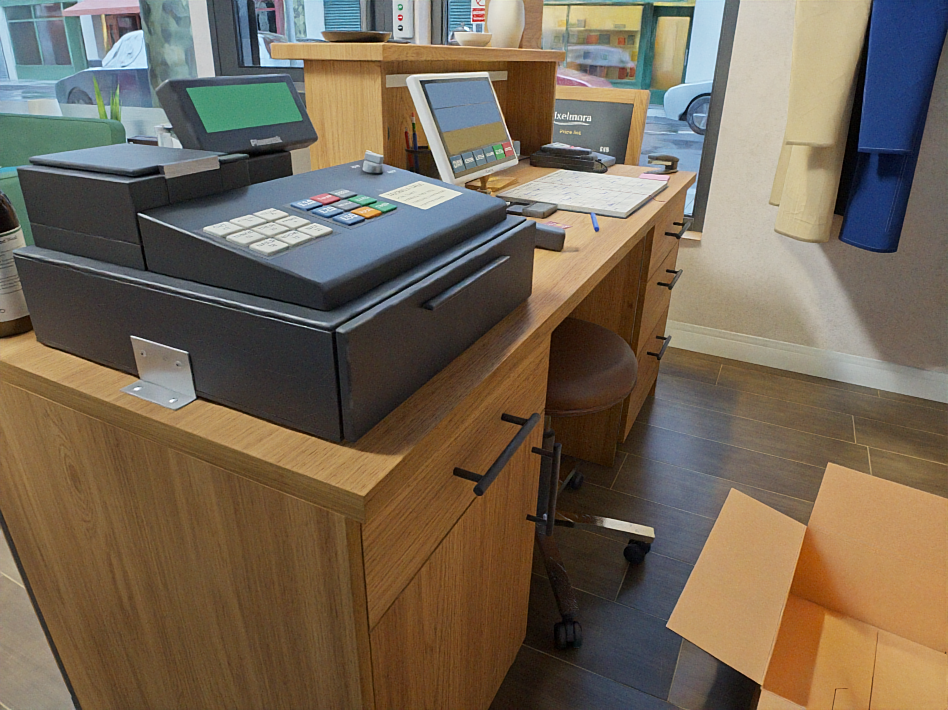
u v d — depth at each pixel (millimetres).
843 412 2107
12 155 3363
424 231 651
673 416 2065
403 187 777
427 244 640
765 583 1147
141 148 696
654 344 1923
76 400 622
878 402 2174
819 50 1488
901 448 1913
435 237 654
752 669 986
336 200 684
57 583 838
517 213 1302
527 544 1037
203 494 580
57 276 634
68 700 1105
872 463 1839
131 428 593
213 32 2989
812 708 1121
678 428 1999
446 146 1171
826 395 2213
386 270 581
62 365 659
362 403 527
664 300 1924
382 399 556
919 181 1986
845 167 1971
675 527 1576
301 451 529
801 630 1282
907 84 1426
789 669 1197
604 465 1812
